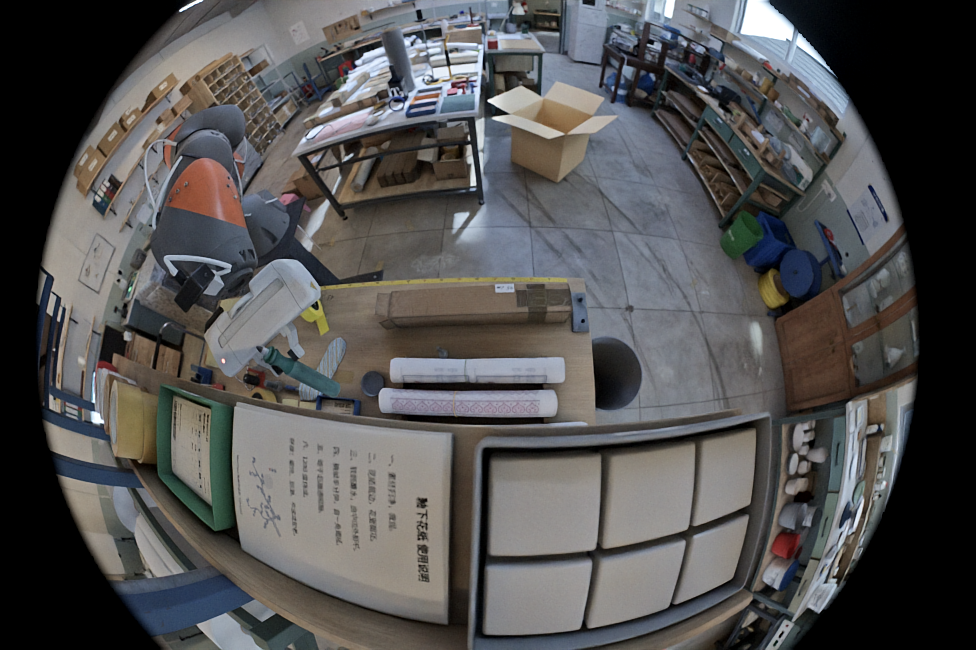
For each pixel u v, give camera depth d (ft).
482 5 7.051
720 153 4.332
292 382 2.279
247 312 0.882
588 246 5.375
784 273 3.773
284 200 5.938
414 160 5.539
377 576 0.432
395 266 5.661
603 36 7.126
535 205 5.834
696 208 5.535
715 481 0.370
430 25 7.223
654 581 0.321
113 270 2.877
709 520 0.345
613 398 3.668
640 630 0.260
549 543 0.387
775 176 2.797
